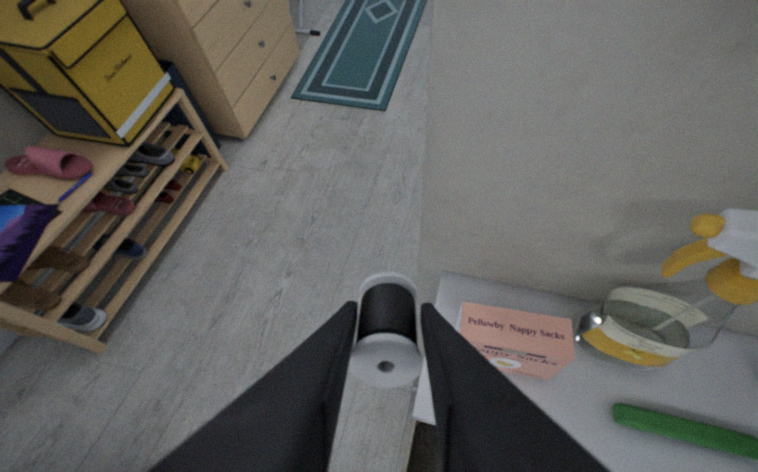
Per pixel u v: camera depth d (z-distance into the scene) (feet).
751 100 0.852
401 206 5.815
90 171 4.440
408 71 7.613
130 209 4.899
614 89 0.890
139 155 5.272
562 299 1.683
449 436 0.293
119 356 4.795
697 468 1.349
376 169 6.255
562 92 0.923
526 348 1.301
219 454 0.226
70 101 4.116
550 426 0.259
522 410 0.277
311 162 6.418
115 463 4.186
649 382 1.491
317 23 8.713
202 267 5.416
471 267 1.706
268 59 6.793
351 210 5.825
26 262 3.815
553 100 0.945
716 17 0.749
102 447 4.276
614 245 1.333
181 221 5.878
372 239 5.518
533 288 1.717
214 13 5.380
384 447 4.087
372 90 7.328
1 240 3.956
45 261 4.552
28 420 4.484
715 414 1.431
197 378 4.590
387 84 7.400
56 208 4.150
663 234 1.232
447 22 0.858
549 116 0.983
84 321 4.610
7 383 4.719
